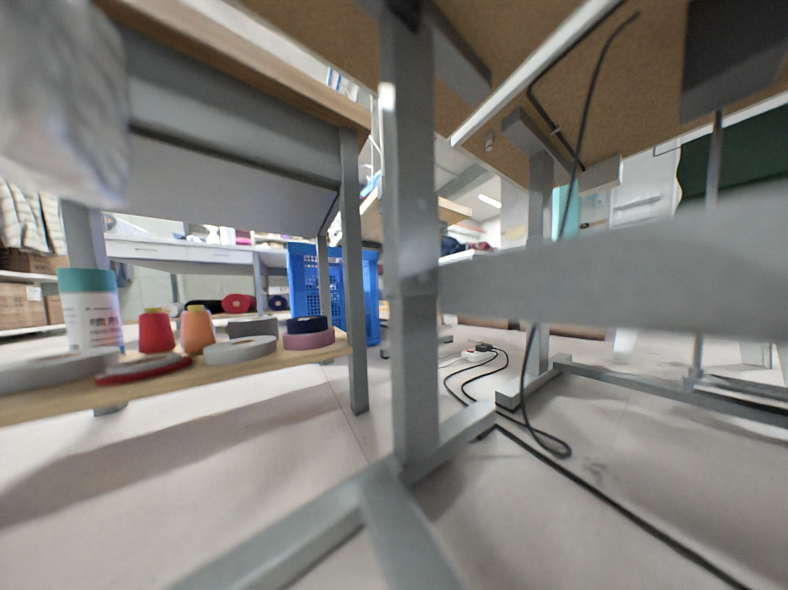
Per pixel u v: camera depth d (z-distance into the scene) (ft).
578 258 0.461
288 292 11.277
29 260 5.181
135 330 6.499
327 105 1.146
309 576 0.609
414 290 0.798
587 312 0.453
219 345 1.200
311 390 1.837
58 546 0.708
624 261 0.399
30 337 5.770
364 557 0.649
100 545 0.707
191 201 1.430
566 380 1.858
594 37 0.925
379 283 16.234
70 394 0.788
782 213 0.270
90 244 1.474
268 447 1.147
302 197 1.429
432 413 0.907
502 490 0.852
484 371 2.136
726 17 0.747
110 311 1.275
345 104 1.206
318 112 1.175
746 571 0.587
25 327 5.014
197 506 0.830
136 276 8.445
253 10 0.800
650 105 1.283
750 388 0.877
